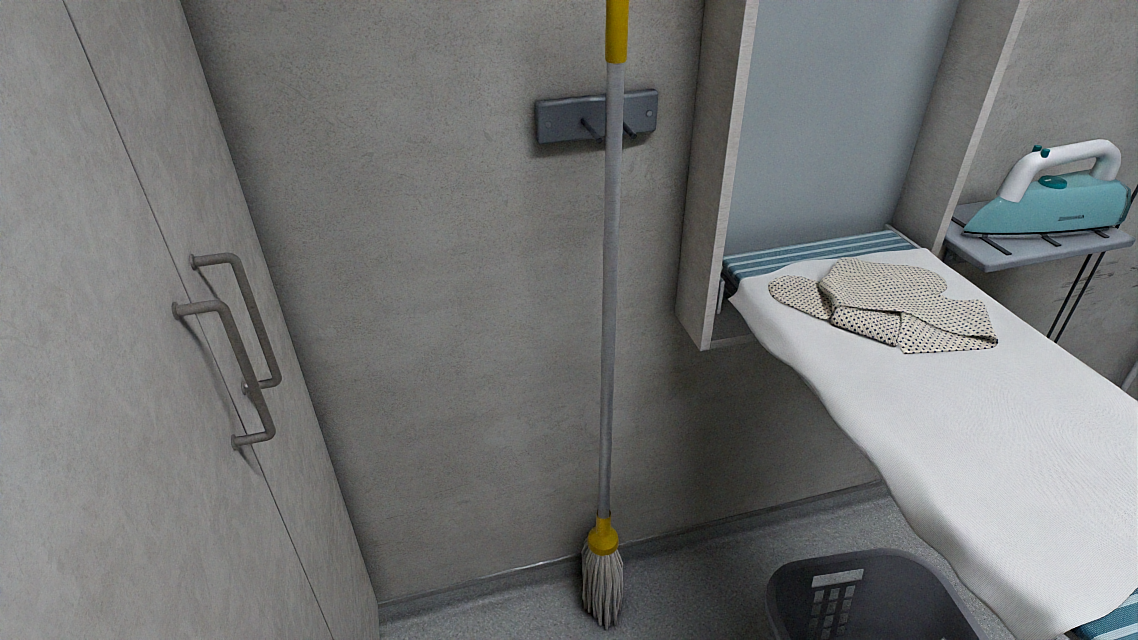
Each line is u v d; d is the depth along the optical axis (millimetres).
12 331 344
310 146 891
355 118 885
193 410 576
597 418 1333
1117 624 595
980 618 1521
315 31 815
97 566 386
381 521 1341
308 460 1004
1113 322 1608
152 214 559
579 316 1174
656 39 929
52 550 346
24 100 393
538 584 1598
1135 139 1279
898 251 1116
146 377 494
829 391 851
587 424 1336
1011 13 927
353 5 810
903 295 997
